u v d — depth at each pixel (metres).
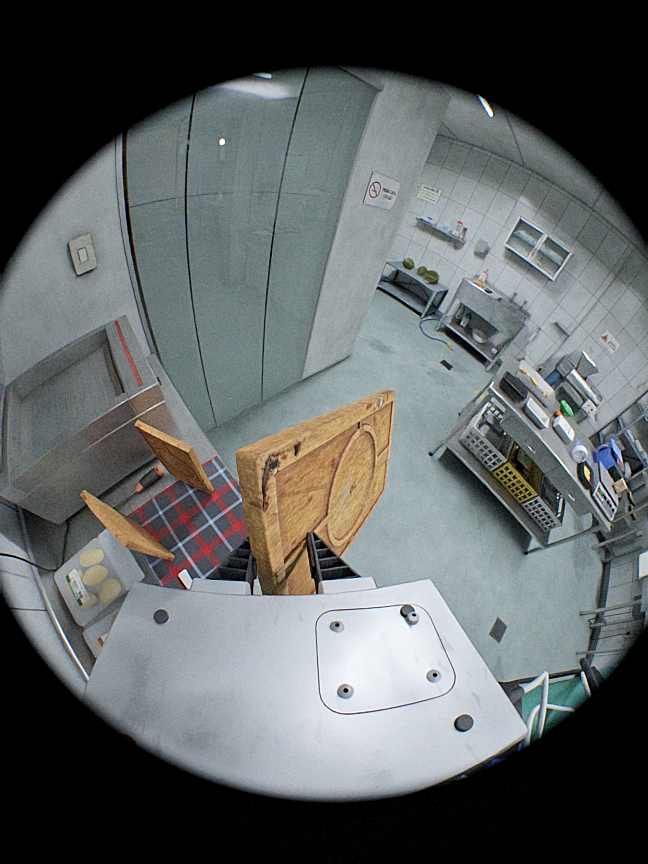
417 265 3.351
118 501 0.530
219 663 0.053
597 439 2.484
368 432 0.241
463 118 0.992
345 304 1.688
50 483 0.342
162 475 0.611
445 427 2.184
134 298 0.653
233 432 1.648
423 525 1.602
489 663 1.080
